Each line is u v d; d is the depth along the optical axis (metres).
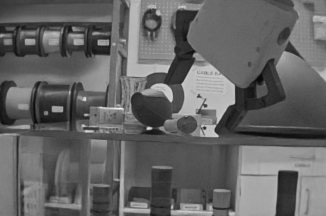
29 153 2.525
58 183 2.405
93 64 2.811
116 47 2.302
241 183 2.153
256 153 2.151
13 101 2.444
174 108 2.492
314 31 2.727
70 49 2.475
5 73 2.837
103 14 2.810
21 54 2.490
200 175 2.758
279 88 0.448
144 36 2.774
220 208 0.699
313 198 2.137
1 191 0.504
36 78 2.827
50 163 2.446
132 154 2.576
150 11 2.737
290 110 0.605
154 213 0.704
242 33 0.445
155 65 2.794
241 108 0.472
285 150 2.145
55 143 2.821
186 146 2.763
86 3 2.786
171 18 2.723
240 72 0.456
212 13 0.467
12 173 0.503
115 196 2.803
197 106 2.782
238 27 0.446
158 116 0.647
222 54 0.467
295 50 0.753
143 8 2.775
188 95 2.785
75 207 2.739
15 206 0.507
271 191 2.147
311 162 2.138
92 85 2.811
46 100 2.413
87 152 0.945
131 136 0.890
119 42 2.480
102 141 2.807
